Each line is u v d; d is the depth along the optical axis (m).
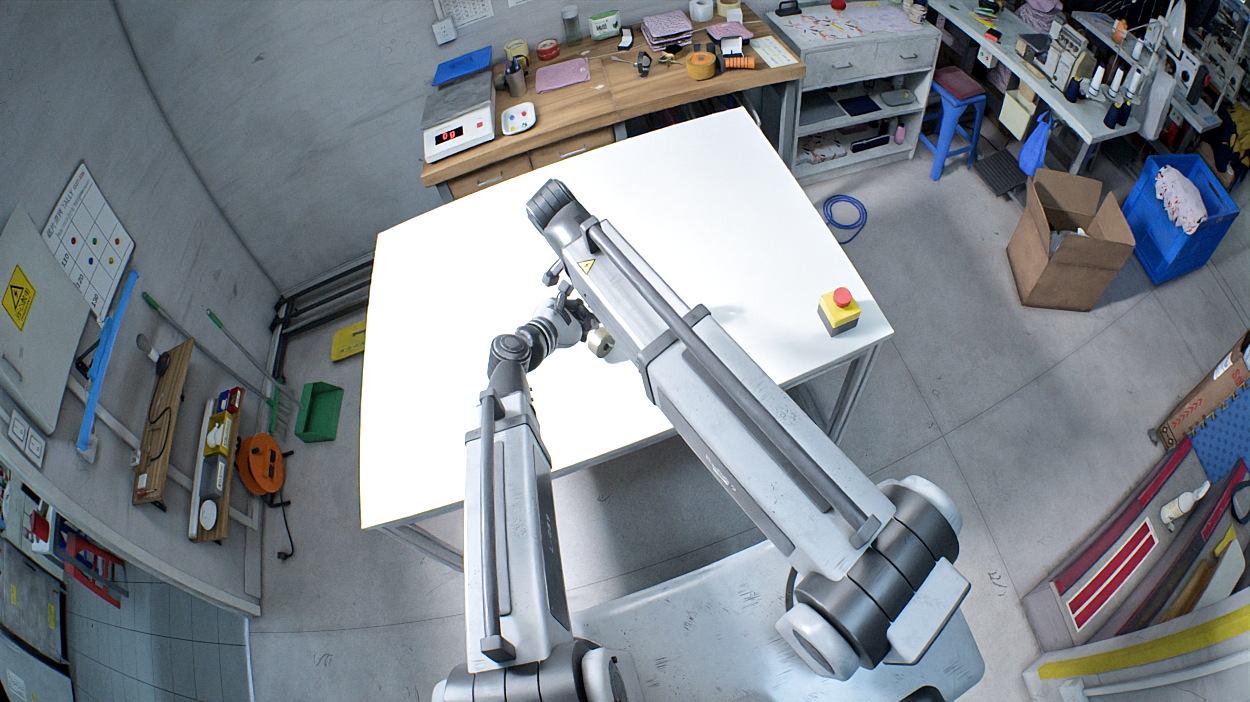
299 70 1.506
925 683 0.418
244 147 1.568
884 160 2.563
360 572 1.457
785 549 0.417
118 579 1.081
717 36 1.803
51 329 0.452
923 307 2.033
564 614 0.419
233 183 1.638
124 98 0.899
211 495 1.105
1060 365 1.799
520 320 1.103
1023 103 1.977
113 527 0.620
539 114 1.617
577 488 1.680
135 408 0.907
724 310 1.087
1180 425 1.379
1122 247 1.594
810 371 0.993
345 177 1.945
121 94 0.874
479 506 0.457
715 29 1.843
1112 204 1.753
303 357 2.054
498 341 0.662
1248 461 0.942
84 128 0.656
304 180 1.844
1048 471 1.545
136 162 1.022
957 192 2.439
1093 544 1.161
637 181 1.350
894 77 2.383
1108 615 1.012
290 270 2.118
